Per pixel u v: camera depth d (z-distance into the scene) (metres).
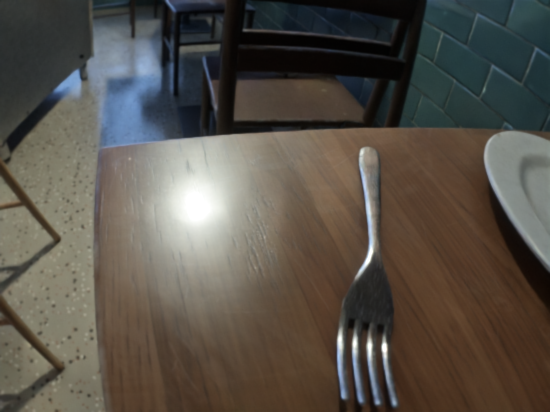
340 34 1.389
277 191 0.228
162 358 0.142
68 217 1.155
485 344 0.162
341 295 0.178
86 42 1.753
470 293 0.186
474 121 0.841
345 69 0.677
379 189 0.232
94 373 0.796
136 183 0.216
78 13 1.567
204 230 0.197
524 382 0.144
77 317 0.901
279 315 0.166
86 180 1.299
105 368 0.133
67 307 0.915
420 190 0.249
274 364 0.147
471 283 0.192
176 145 0.249
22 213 1.130
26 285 0.933
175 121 1.658
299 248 0.197
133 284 0.166
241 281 0.177
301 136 0.277
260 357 0.149
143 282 0.168
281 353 0.152
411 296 0.182
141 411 0.123
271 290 0.175
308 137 0.277
